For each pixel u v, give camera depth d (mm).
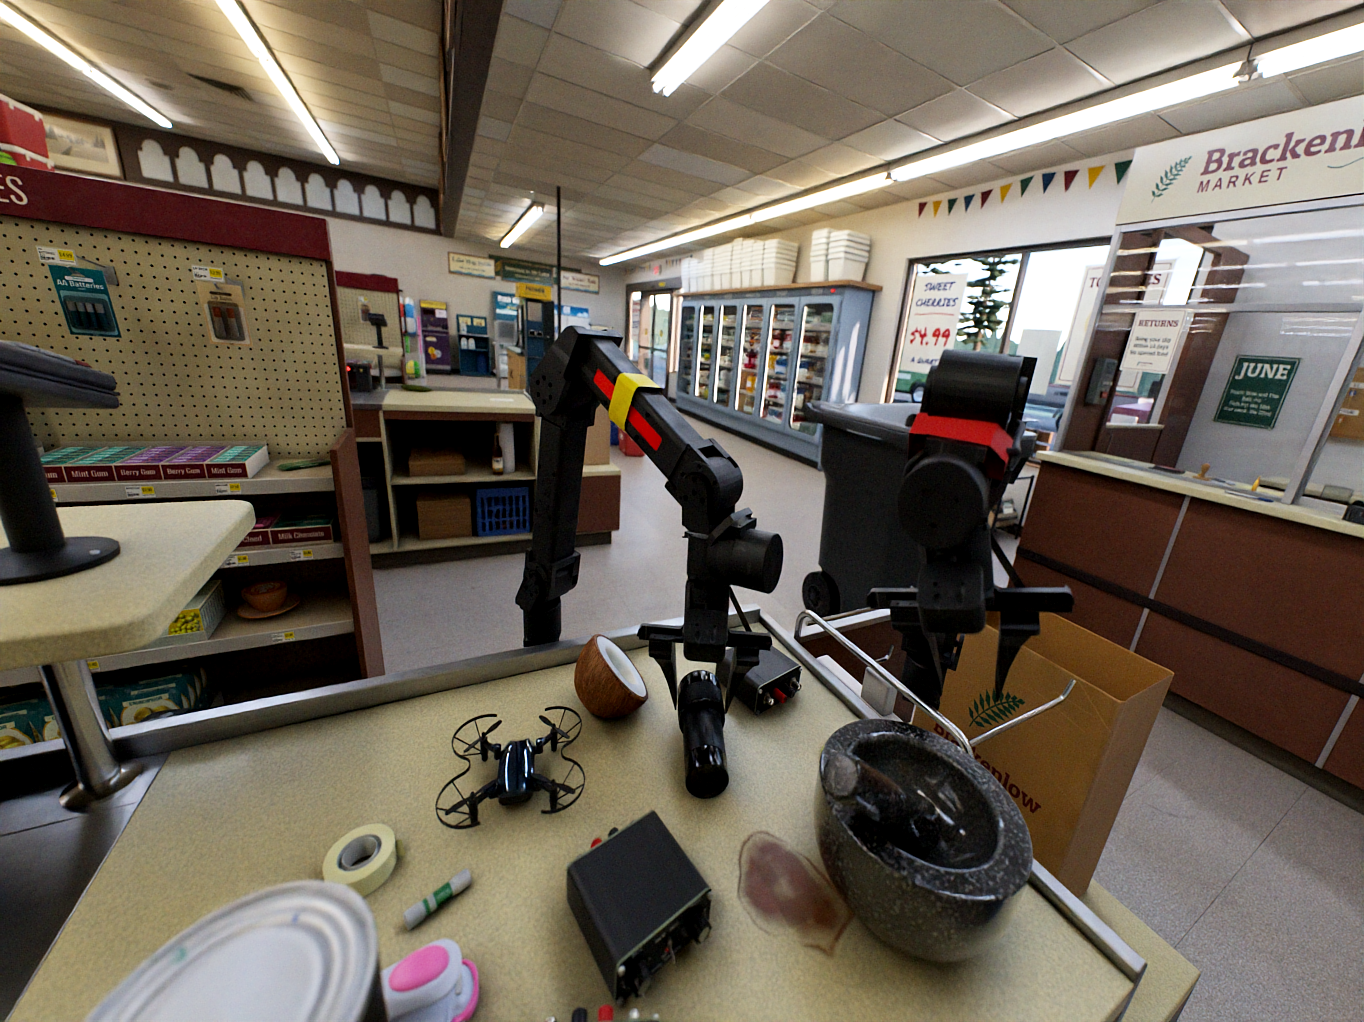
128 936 387
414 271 11714
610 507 3407
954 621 371
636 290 12820
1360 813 1884
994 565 3921
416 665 2128
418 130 7827
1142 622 2414
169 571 443
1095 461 2604
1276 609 2017
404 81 6187
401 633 2327
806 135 4139
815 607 2802
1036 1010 402
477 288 12421
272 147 9584
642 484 5036
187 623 1356
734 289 7829
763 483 5559
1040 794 808
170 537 502
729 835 518
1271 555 2020
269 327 1460
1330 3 2207
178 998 195
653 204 6841
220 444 1455
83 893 411
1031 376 571
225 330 1332
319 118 7758
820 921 448
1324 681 1909
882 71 3103
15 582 400
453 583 2806
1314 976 1330
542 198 7171
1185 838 1701
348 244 11010
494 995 376
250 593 1485
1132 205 2408
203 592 1431
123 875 427
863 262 5945
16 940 378
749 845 510
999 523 4462
